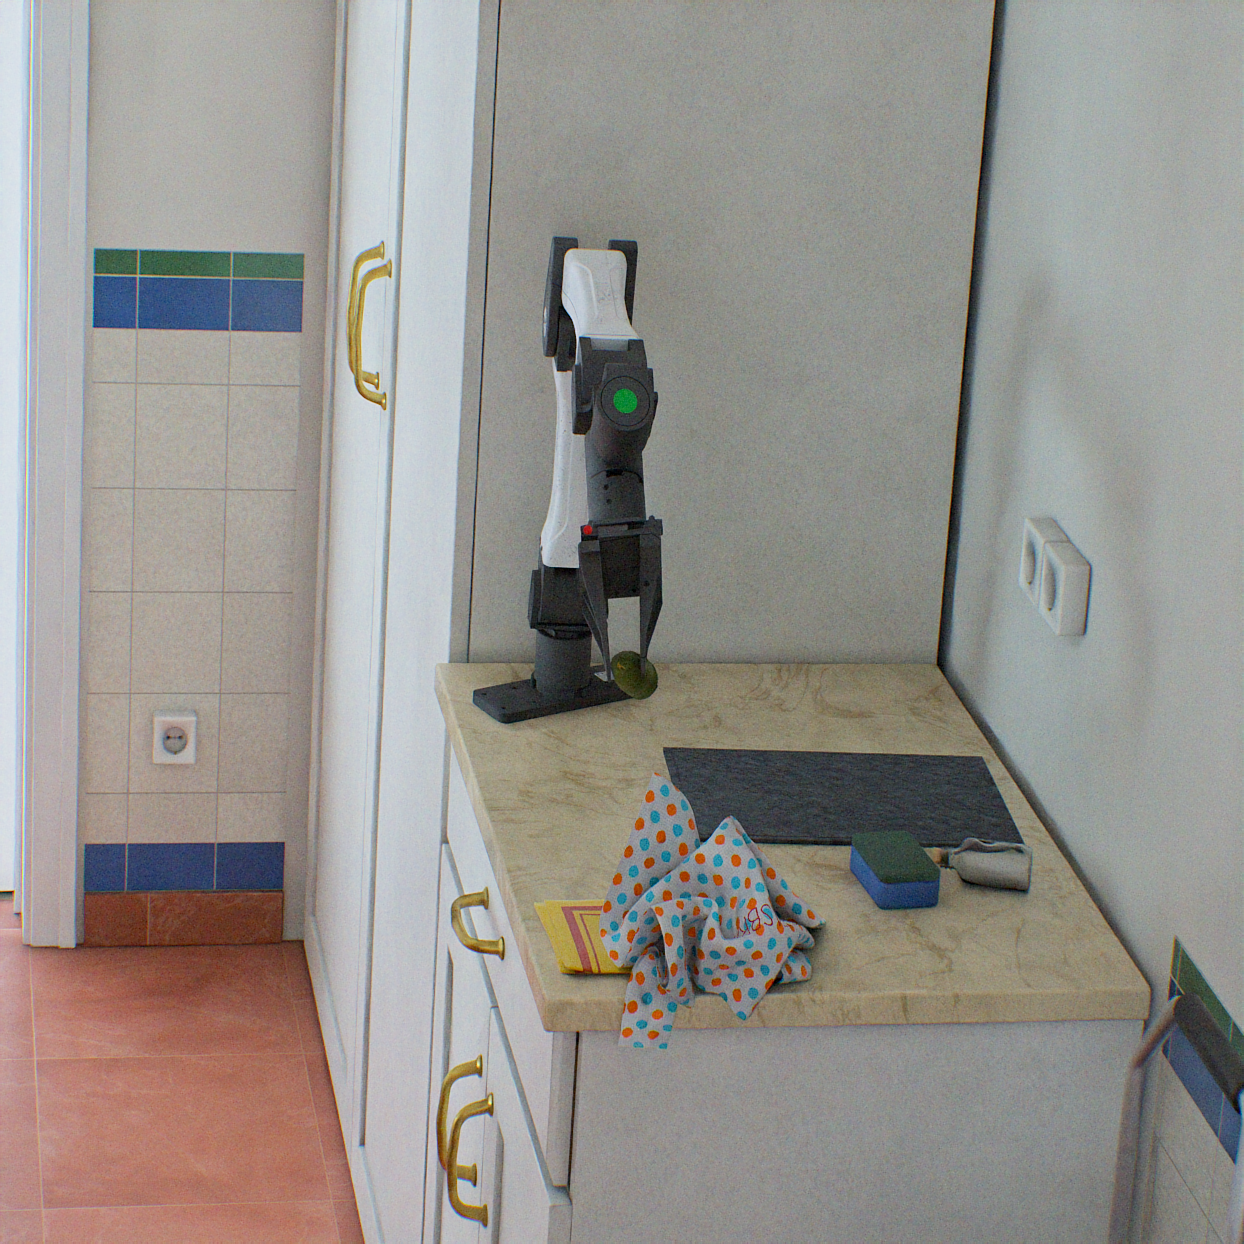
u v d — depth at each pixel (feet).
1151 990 10.950
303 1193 15.615
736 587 12.895
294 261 16.834
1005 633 12.456
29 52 16.639
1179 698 10.711
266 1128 16.111
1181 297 10.704
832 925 11.016
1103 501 11.414
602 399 10.806
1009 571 12.412
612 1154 10.646
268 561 17.247
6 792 17.891
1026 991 10.721
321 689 17.090
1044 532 11.777
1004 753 12.464
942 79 12.484
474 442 12.542
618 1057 10.555
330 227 16.622
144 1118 16.104
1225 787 10.327
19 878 17.835
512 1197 11.502
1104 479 11.405
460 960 12.484
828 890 11.247
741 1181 10.761
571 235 12.383
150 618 17.213
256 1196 15.559
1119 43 11.273
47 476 16.871
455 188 12.790
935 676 13.005
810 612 12.982
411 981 13.909
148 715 17.357
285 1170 15.783
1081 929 11.136
